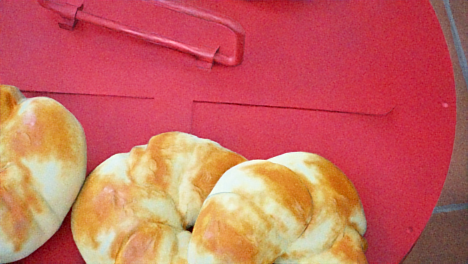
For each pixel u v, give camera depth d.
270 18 0.813
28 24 0.808
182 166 0.719
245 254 0.666
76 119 0.728
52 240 0.747
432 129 0.787
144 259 0.693
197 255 0.667
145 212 0.703
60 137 0.707
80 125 0.727
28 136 0.702
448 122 0.790
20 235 0.697
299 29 0.811
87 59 0.794
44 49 0.800
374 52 0.807
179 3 0.743
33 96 0.786
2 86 0.736
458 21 1.334
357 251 0.702
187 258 0.678
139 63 0.793
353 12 0.819
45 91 0.785
